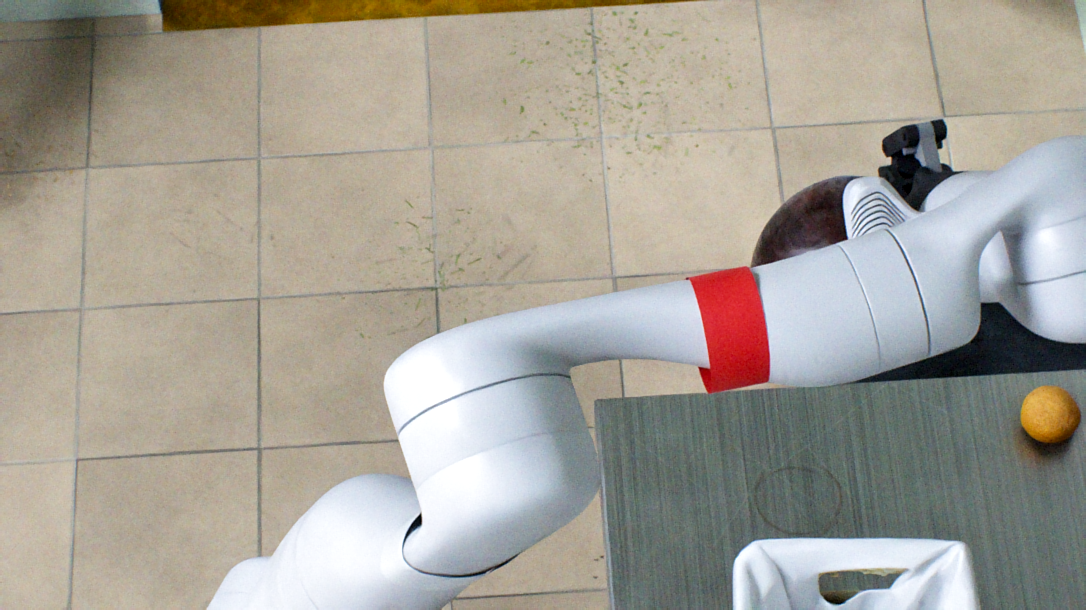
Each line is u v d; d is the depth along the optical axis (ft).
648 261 10.646
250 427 10.279
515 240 10.715
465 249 10.697
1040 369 9.533
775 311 4.659
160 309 10.578
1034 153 4.756
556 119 11.033
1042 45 11.180
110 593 9.911
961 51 11.173
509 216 10.778
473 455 4.557
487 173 10.894
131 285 10.642
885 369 4.743
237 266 10.679
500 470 4.542
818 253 4.732
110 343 10.498
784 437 6.907
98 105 11.126
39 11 11.331
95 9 11.340
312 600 5.172
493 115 11.051
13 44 11.310
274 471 10.172
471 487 4.553
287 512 10.076
